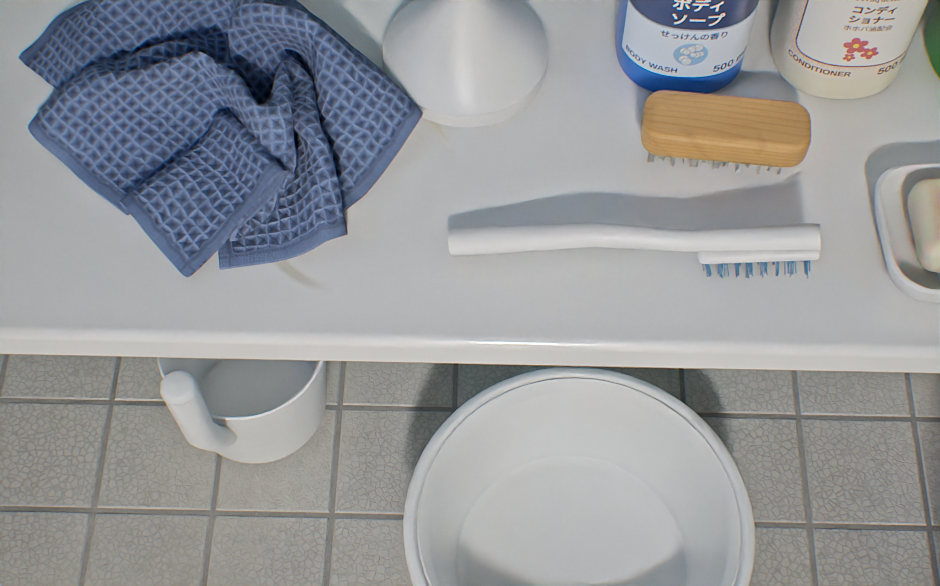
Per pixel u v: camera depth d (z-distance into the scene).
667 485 1.188
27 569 1.178
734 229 0.774
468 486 1.180
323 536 1.193
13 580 1.173
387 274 0.798
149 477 1.219
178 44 0.854
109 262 0.801
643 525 1.194
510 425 1.175
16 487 1.214
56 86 0.857
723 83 0.856
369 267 0.800
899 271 0.775
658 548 1.184
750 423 1.247
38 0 0.897
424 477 1.116
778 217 0.818
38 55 0.868
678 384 1.266
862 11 0.789
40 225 0.813
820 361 0.785
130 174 0.828
